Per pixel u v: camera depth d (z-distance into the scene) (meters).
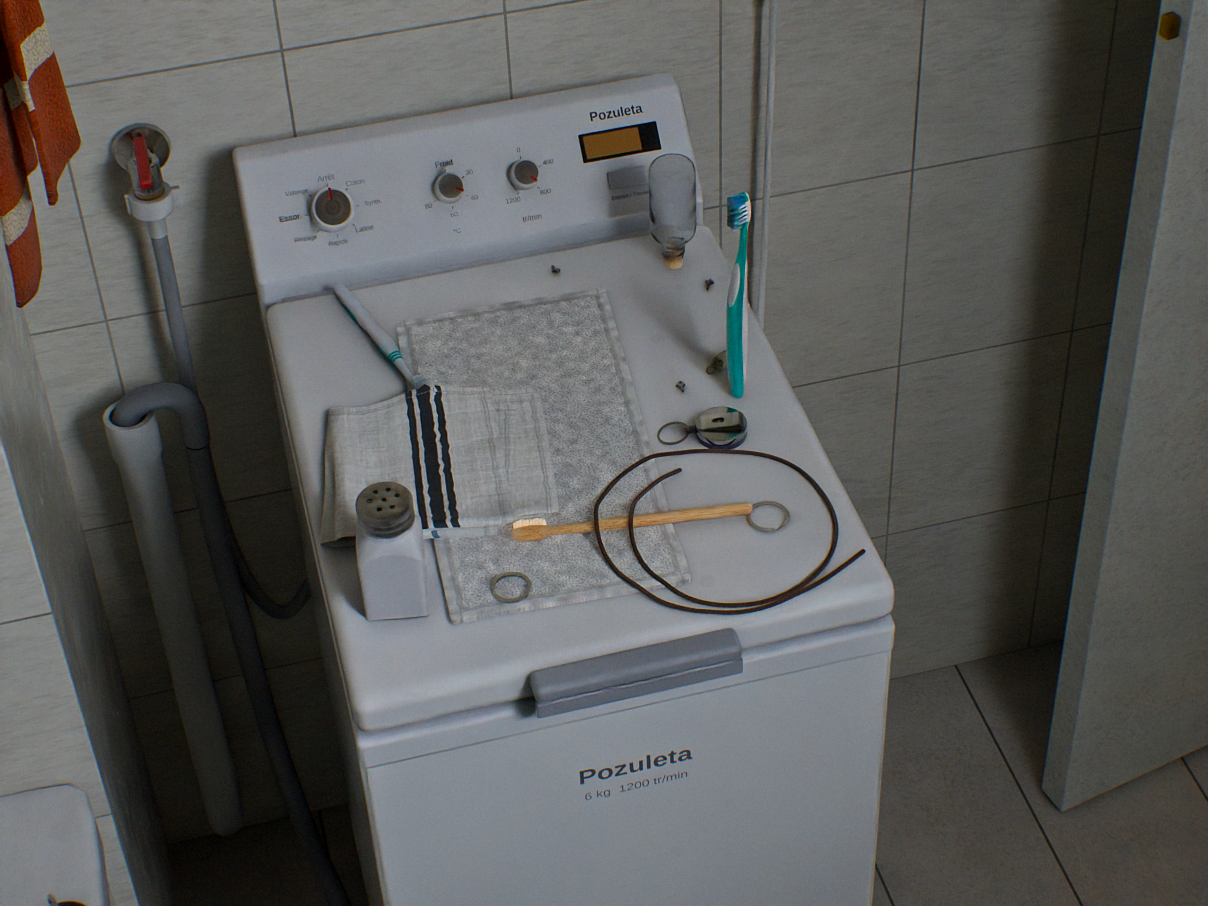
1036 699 2.521
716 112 1.968
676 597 1.483
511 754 1.496
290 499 2.133
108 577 2.137
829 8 1.927
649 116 1.839
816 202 2.065
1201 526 2.170
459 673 1.438
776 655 1.499
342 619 1.483
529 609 1.479
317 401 1.665
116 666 2.163
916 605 2.481
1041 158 2.102
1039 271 2.197
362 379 1.683
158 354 1.979
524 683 1.447
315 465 1.607
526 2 1.843
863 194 2.073
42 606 1.648
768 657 1.498
